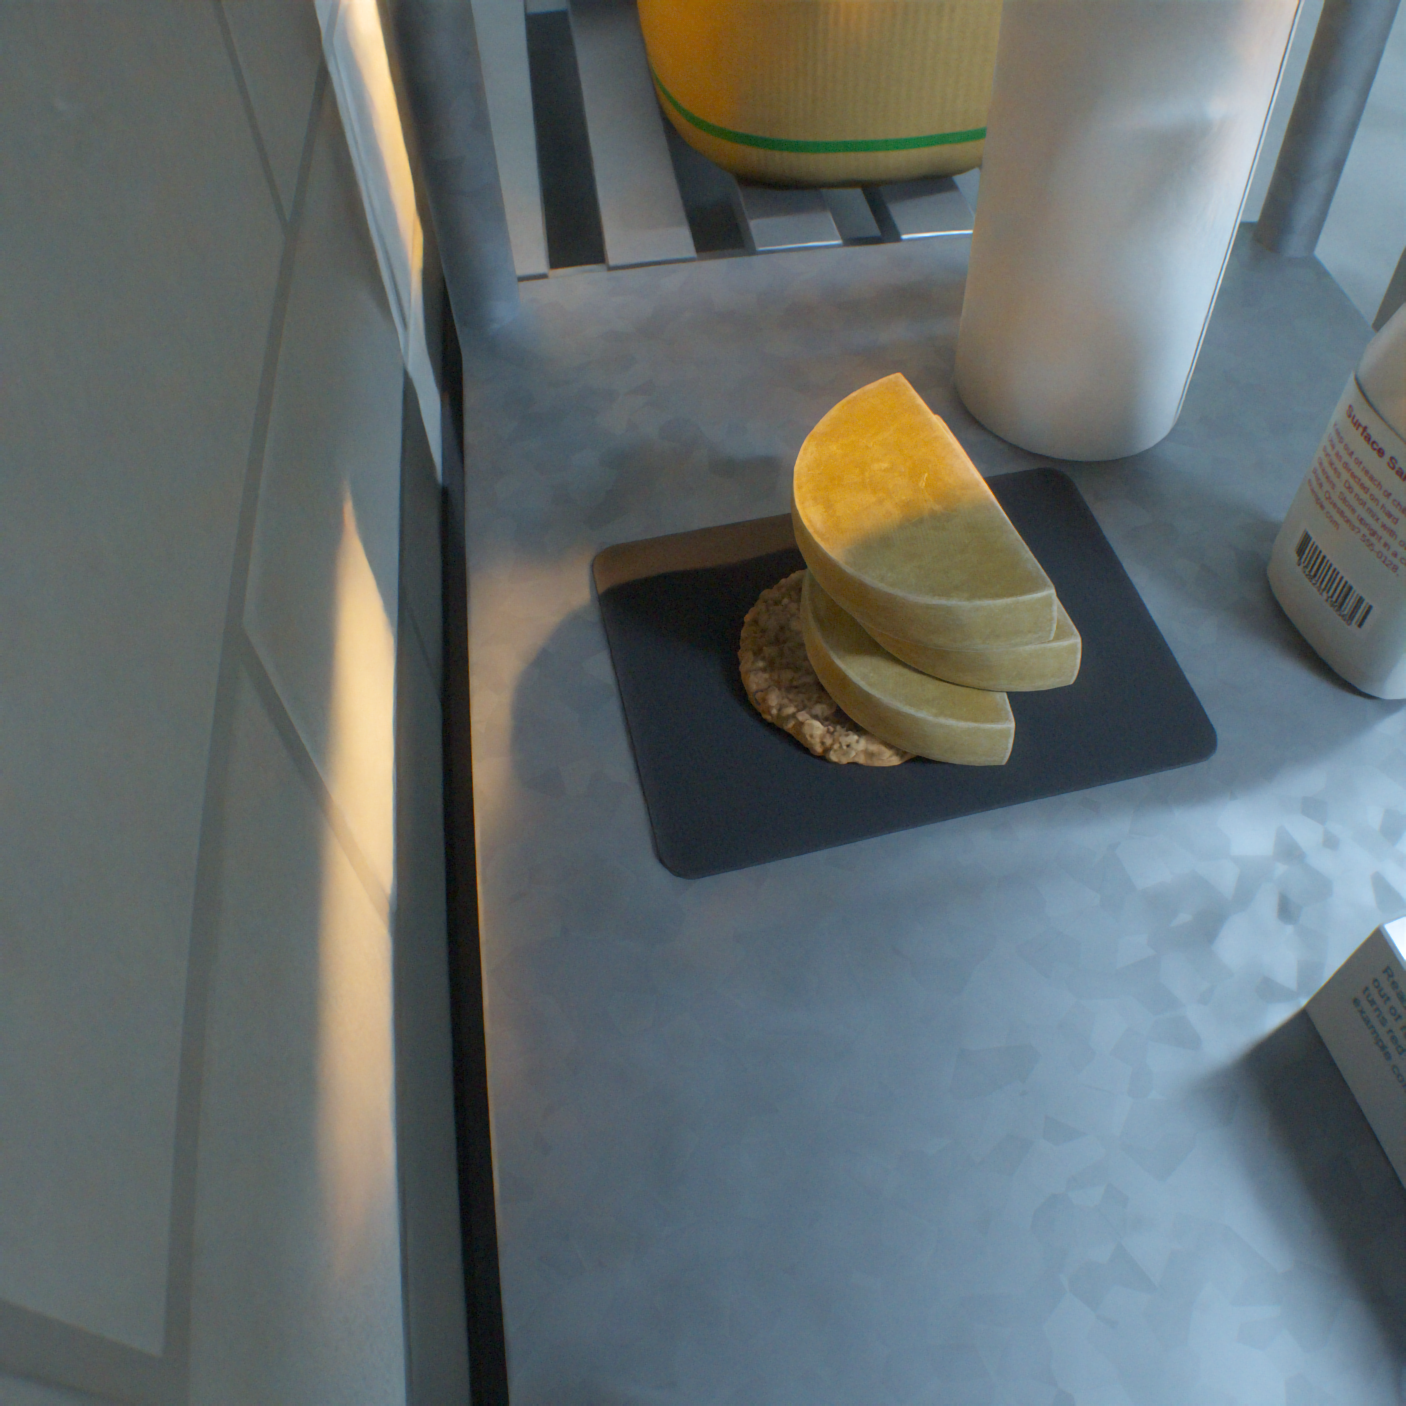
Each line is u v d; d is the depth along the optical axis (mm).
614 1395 362
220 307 363
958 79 766
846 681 473
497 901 467
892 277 699
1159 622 541
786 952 452
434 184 608
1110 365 551
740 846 476
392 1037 470
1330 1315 366
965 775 492
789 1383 363
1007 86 487
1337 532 483
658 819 484
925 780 491
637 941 456
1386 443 440
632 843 481
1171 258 505
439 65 551
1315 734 502
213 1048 283
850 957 450
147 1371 217
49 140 244
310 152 518
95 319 264
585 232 1173
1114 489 591
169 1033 257
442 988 586
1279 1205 389
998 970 445
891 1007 438
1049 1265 382
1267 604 546
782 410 630
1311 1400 351
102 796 242
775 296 690
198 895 292
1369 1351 358
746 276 703
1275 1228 384
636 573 561
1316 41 618
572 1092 422
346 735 464
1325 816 478
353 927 437
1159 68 434
